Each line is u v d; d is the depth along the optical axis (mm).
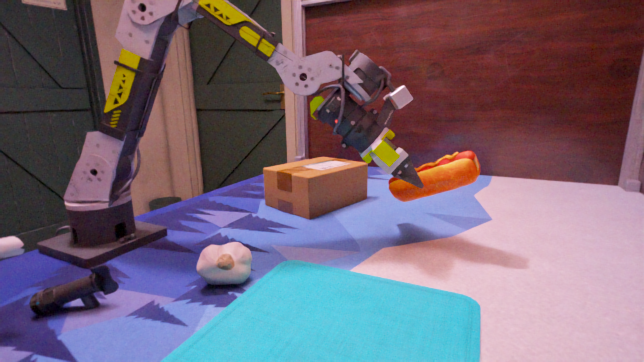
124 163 587
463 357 331
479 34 1004
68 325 392
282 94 2134
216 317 396
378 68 520
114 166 554
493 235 619
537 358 332
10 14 1805
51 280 490
